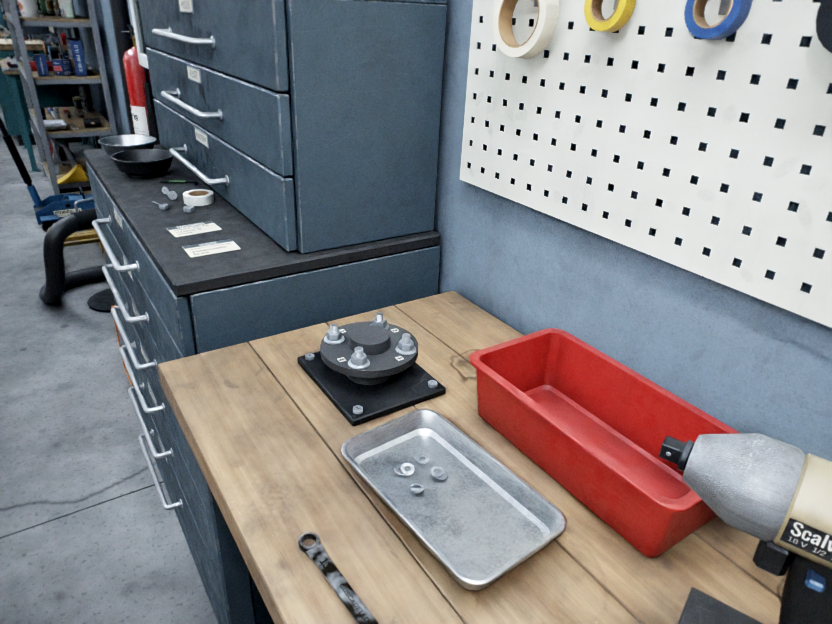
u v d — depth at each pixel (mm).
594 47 767
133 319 1228
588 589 571
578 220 853
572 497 679
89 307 2920
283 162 953
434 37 1000
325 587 560
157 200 1261
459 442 719
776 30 587
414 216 1128
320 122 949
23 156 5474
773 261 638
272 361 905
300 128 935
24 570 1592
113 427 2130
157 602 1526
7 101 5639
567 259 909
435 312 1076
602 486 629
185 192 1257
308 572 574
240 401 812
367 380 836
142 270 1159
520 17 860
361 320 1036
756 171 632
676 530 597
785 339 661
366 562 587
